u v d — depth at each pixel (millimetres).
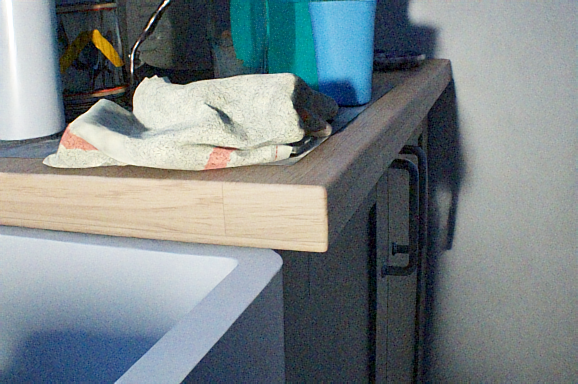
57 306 460
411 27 1140
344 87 641
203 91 464
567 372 1199
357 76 638
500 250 1187
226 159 430
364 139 506
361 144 490
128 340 445
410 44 1148
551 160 1118
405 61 971
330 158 452
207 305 340
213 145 444
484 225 1185
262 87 464
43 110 555
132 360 449
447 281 1234
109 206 436
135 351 446
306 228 395
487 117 1137
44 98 554
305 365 508
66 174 446
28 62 539
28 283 464
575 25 1047
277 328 387
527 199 1148
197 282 416
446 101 1153
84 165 454
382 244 790
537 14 1064
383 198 783
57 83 567
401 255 988
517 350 1222
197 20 1262
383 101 683
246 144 438
